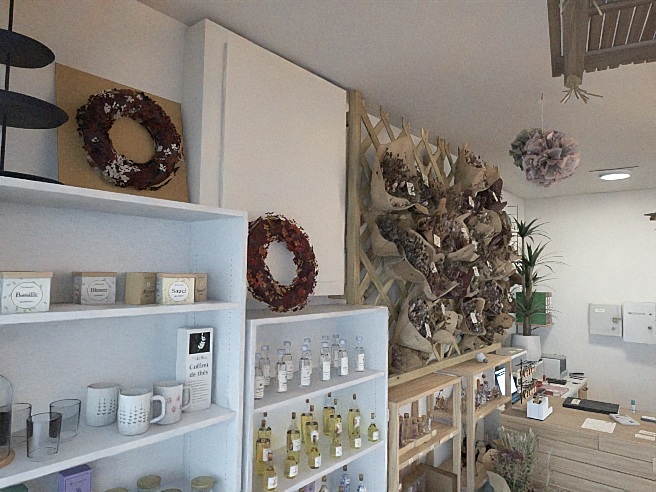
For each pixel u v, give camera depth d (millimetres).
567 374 4673
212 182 1476
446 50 1703
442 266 2353
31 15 1193
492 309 2970
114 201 1092
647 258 4295
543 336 4841
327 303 2096
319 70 1891
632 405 2823
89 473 1201
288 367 1722
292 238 1619
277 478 1559
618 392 4382
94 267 1293
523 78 1935
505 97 2147
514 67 1834
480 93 2104
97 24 1324
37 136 1196
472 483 2591
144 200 1124
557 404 2976
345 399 2072
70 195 1012
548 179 1971
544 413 2652
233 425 1339
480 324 2733
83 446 1053
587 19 554
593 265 4579
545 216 4896
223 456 1361
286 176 1712
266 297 1474
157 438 1139
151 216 1397
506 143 2903
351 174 2045
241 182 1544
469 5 1415
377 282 2169
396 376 2256
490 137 2781
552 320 4793
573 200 4729
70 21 1267
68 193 990
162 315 1450
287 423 1867
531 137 2105
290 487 1496
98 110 1233
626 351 4359
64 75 1241
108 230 1326
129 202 1105
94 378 1285
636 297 4333
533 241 4588
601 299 4517
